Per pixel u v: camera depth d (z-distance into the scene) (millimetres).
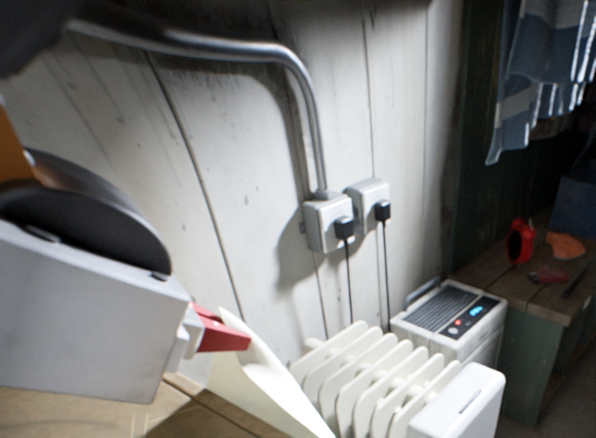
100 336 178
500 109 632
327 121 815
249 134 704
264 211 780
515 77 632
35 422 303
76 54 551
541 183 1762
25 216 168
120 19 546
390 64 891
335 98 811
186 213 671
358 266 1056
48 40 156
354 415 783
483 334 1220
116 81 573
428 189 1166
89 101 561
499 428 1621
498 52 1156
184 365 772
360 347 921
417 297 1347
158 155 618
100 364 184
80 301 169
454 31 1016
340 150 866
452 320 1188
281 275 872
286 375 284
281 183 786
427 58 971
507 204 1575
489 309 1235
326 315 1031
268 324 895
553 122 1332
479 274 1450
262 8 674
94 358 182
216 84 647
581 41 700
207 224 704
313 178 840
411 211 1144
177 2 603
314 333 1022
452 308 1247
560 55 622
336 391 844
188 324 214
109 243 180
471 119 1170
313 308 986
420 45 942
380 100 903
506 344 1481
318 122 765
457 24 1017
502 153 1388
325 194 839
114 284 171
